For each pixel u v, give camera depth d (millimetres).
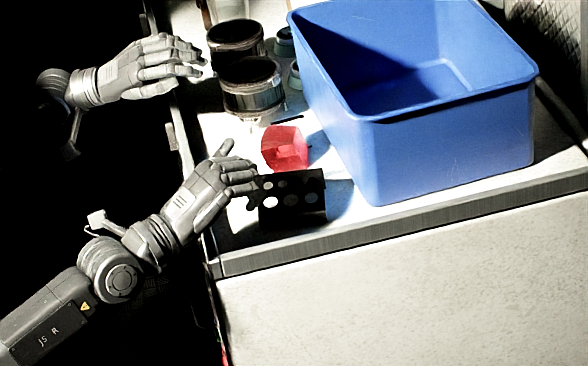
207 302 2743
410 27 1801
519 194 1495
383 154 1491
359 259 1494
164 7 2156
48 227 3086
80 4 3819
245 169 1453
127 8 4066
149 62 1664
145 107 3555
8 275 2930
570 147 1603
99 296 1369
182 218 1409
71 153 1697
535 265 1569
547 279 1589
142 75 1661
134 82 1668
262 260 1460
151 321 2710
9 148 1802
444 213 1484
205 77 1907
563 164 1571
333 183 1606
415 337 1591
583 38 1562
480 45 1683
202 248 1621
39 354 1351
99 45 3958
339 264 1491
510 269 1563
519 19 1972
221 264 1452
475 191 1547
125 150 3361
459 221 1502
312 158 1664
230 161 1452
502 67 1617
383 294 1536
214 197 1408
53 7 3367
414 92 1776
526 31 1955
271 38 1992
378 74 1826
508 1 2009
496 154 1544
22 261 2973
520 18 1966
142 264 1386
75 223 3086
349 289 1518
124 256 1368
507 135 1531
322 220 1529
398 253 1503
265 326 1521
